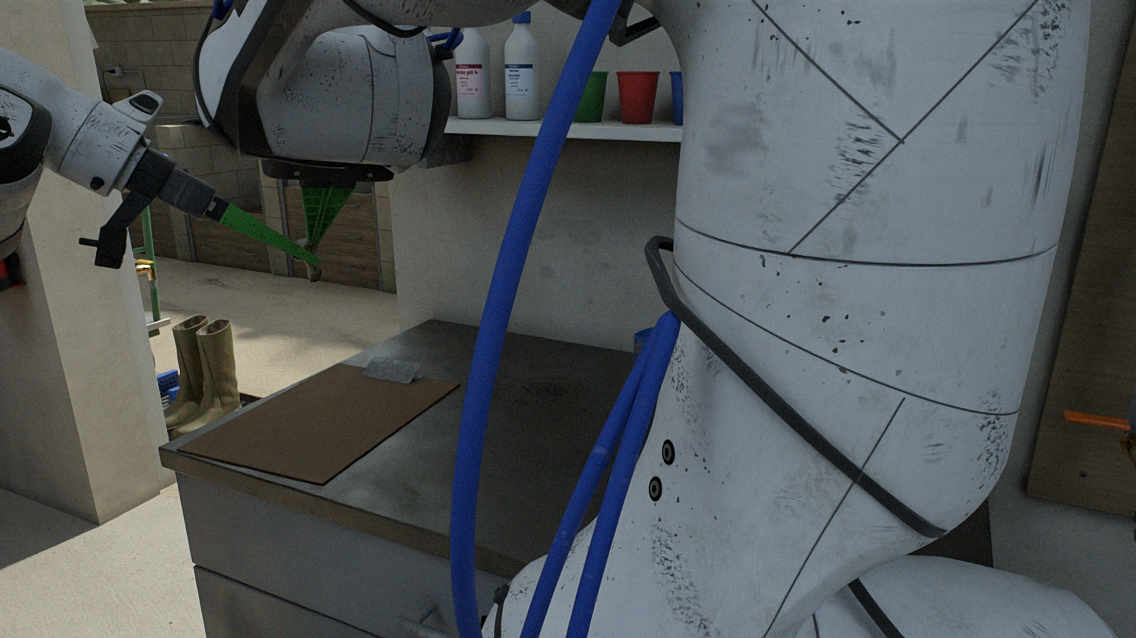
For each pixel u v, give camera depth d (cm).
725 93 19.9
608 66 116.6
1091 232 93.6
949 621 26.8
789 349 20.1
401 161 59.8
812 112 18.2
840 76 17.7
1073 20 17.8
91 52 207.8
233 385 279.6
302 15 42.2
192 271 516.9
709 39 20.5
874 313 18.9
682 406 23.6
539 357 126.9
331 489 86.8
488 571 76.8
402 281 147.6
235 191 566.0
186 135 523.3
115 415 227.0
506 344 132.9
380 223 453.7
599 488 87.0
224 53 49.4
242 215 81.7
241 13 46.3
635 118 107.1
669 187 117.9
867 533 21.1
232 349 276.9
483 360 15.9
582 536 29.3
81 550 216.4
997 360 19.9
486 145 130.3
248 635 102.4
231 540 97.6
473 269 139.2
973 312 19.0
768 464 21.4
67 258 207.9
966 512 21.7
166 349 372.0
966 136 17.4
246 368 348.2
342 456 93.6
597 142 121.1
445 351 129.6
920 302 18.7
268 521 92.9
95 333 217.9
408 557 83.4
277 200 485.8
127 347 227.3
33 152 68.6
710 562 23.1
